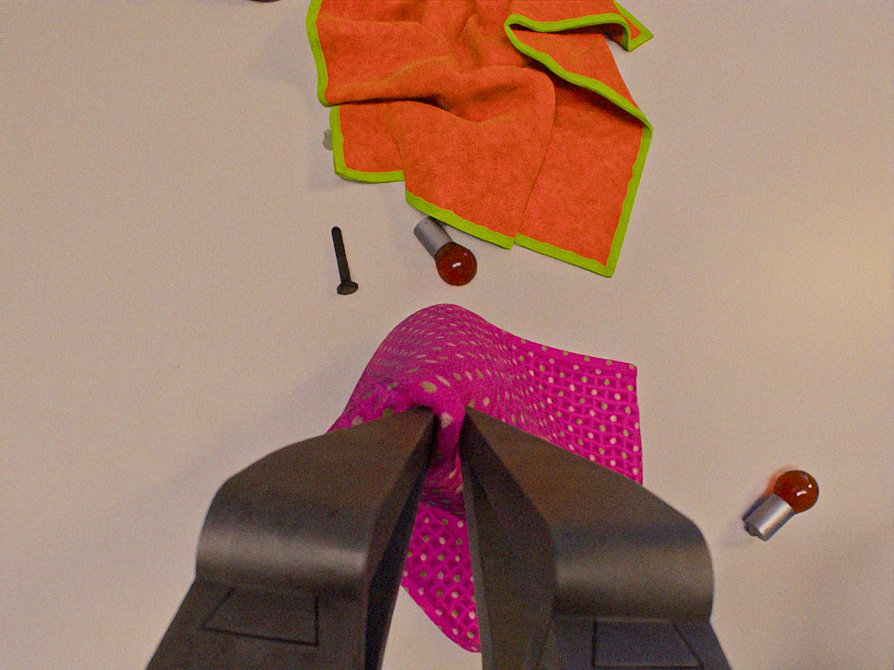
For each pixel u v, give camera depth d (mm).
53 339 284
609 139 317
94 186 309
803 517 265
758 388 283
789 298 296
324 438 83
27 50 336
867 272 301
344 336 287
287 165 313
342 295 293
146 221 303
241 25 339
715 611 253
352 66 311
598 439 262
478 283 296
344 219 304
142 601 251
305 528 55
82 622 247
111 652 244
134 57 333
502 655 79
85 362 281
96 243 299
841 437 276
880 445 275
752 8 351
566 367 280
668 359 286
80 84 328
